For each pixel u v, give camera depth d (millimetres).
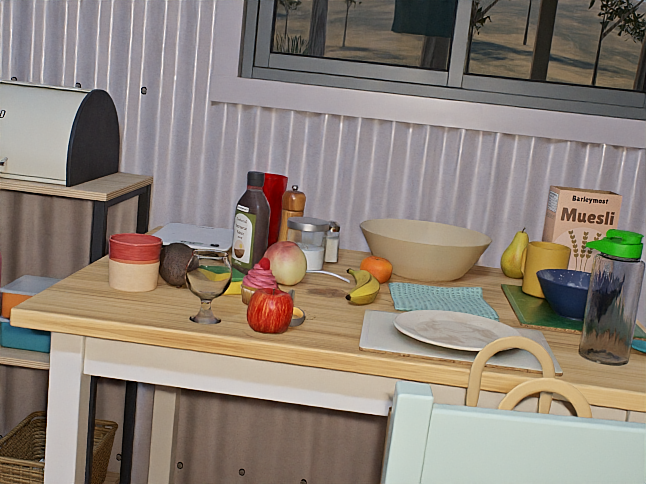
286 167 2009
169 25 1987
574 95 1980
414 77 1984
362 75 1995
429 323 1411
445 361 1273
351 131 1984
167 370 1362
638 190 1934
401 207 2013
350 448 2114
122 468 2151
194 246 1784
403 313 1423
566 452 799
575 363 1332
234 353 1285
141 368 1366
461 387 1316
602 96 1974
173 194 2063
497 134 1945
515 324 1516
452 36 1962
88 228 2088
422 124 1964
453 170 1972
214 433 2160
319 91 1966
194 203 2059
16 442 2043
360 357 1265
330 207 2030
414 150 1982
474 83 1999
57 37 2017
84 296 1411
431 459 802
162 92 2012
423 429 786
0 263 2003
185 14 1988
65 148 1754
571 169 1944
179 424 2164
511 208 1982
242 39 1989
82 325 1303
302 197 1824
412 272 1751
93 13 1996
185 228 1951
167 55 1999
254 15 1990
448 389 1318
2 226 2122
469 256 1742
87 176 1844
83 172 1819
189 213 2059
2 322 1865
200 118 2022
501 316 1559
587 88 1974
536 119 1926
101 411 2167
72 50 2026
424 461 803
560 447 798
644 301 1980
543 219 1981
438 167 1987
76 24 2018
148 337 1295
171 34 1993
